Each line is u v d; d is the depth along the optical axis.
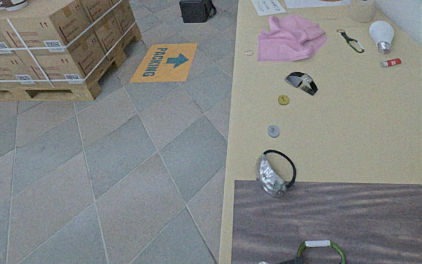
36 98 1.670
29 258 0.915
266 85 0.523
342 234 0.289
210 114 1.430
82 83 1.557
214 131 1.325
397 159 0.362
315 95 0.485
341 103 0.462
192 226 0.954
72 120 1.490
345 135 0.403
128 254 0.897
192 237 0.924
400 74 0.514
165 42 2.197
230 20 2.454
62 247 0.935
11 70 1.549
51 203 1.079
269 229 0.300
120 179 1.143
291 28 0.699
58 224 1.004
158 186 1.099
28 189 1.143
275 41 0.665
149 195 1.069
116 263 0.878
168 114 1.460
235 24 2.370
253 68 0.576
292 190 0.336
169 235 0.936
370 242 0.281
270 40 0.671
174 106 1.511
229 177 0.361
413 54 0.567
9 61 1.508
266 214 0.314
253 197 0.333
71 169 1.211
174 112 1.469
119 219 0.999
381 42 0.579
